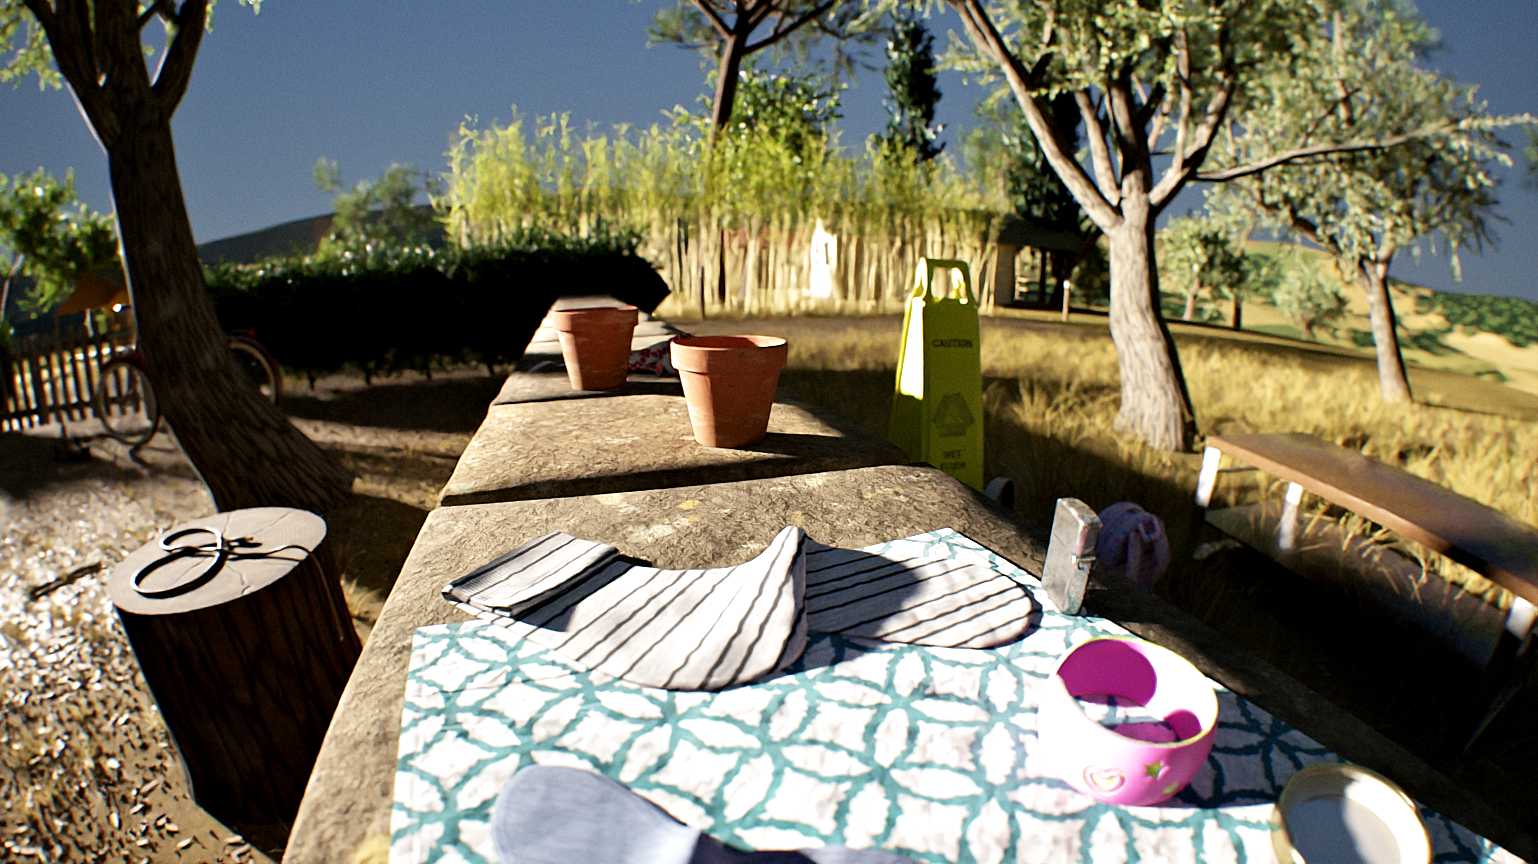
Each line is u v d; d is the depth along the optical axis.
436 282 4.948
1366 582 1.075
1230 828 0.132
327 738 0.194
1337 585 1.098
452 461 2.806
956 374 2.108
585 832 0.162
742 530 0.405
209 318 1.775
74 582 1.305
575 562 0.342
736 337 0.650
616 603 0.305
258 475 1.913
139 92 1.473
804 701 0.232
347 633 0.984
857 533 0.397
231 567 0.799
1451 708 0.671
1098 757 0.158
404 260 4.607
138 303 1.532
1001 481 1.312
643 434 0.643
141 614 0.619
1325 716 0.167
